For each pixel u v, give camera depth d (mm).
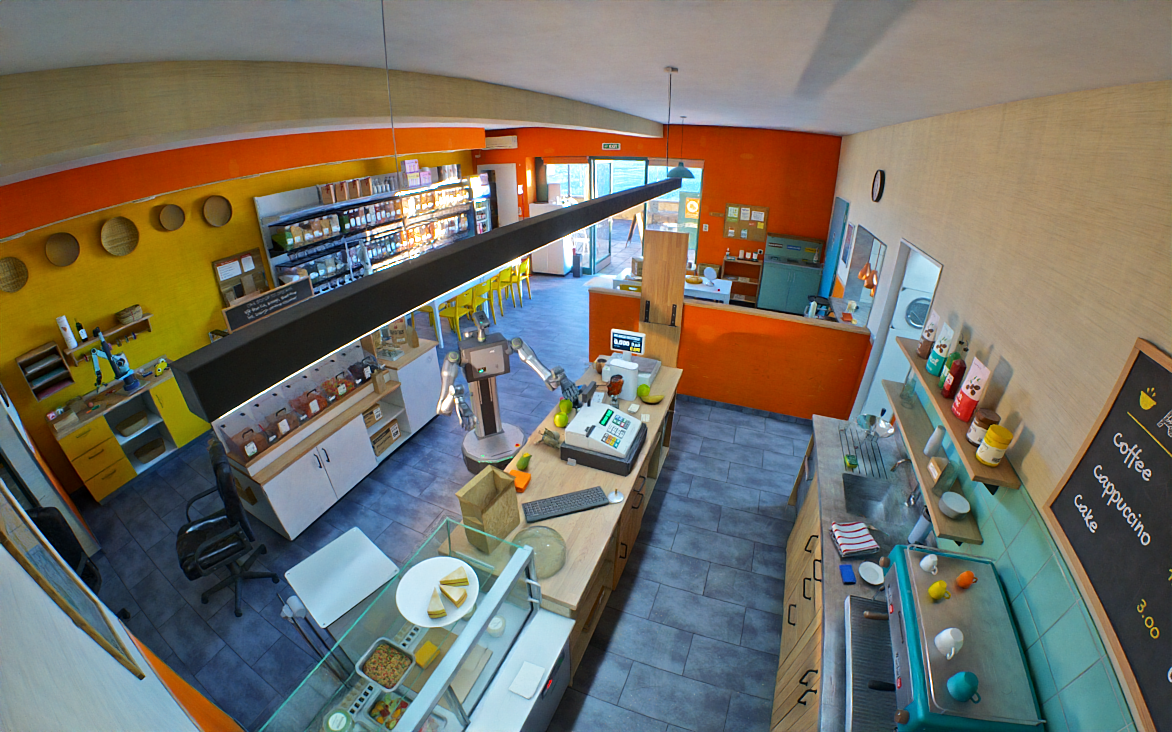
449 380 3083
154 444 3908
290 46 1173
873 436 2513
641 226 11434
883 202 3561
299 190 5213
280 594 2616
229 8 751
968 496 1565
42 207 2097
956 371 1673
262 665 2139
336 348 568
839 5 891
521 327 6737
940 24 829
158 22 687
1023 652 895
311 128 3871
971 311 1816
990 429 1297
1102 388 871
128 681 754
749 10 1060
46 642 470
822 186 6267
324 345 547
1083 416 943
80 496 3218
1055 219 1141
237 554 2351
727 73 2105
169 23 715
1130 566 624
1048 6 518
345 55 1435
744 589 2684
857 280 4781
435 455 4041
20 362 2474
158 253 3753
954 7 700
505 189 8675
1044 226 1213
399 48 1465
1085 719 590
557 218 1128
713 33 1355
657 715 2004
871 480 2312
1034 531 1067
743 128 6340
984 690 835
